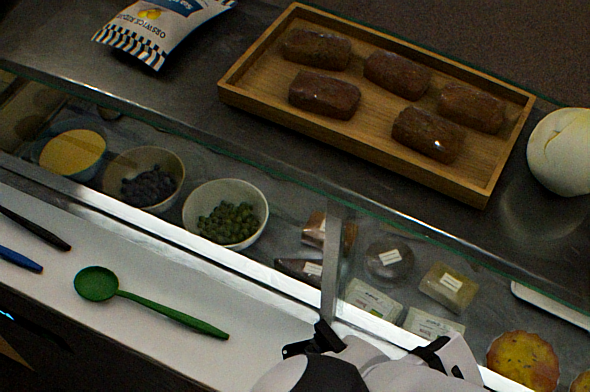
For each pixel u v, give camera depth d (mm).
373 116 729
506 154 702
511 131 747
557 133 653
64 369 1451
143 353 954
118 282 976
